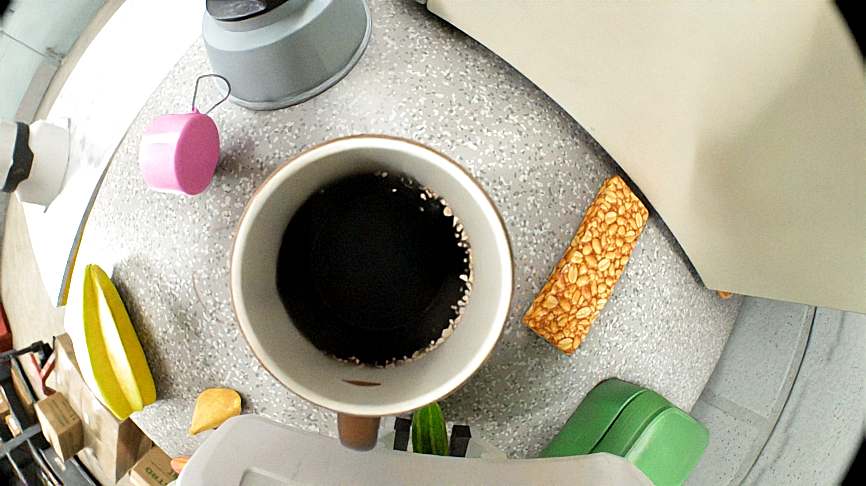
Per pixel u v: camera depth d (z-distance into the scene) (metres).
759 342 0.169
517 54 0.149
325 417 0.169
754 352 0.170
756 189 0.085
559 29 0.112
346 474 0.093
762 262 0.107
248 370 0.163
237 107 0.158
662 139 0.123
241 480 0.072
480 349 0.081
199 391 0.159
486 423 0.181
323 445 0.109
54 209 0.236
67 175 0.240
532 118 0.179
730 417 0.157
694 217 0.145
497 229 0.079
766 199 0.081
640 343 0.194
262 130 0.161
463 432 0.152
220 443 0.087
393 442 0.147
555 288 0.168
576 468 0.102
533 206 0.180
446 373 0.085
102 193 0.144
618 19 0.084
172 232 0.155
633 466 0.093
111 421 0.602
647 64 0.093
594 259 0.170
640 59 0.094
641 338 0.194
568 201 0.183
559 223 0.182
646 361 0.196
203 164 0.132
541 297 0.173
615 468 0.096
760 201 0.086
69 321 0.138
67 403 0.543
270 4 0.098
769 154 0.065
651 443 0.117
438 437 0.148
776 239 0.087
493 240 0.083
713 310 0.207
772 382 0.127
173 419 0.156
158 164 0.106
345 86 0.166
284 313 0.099
